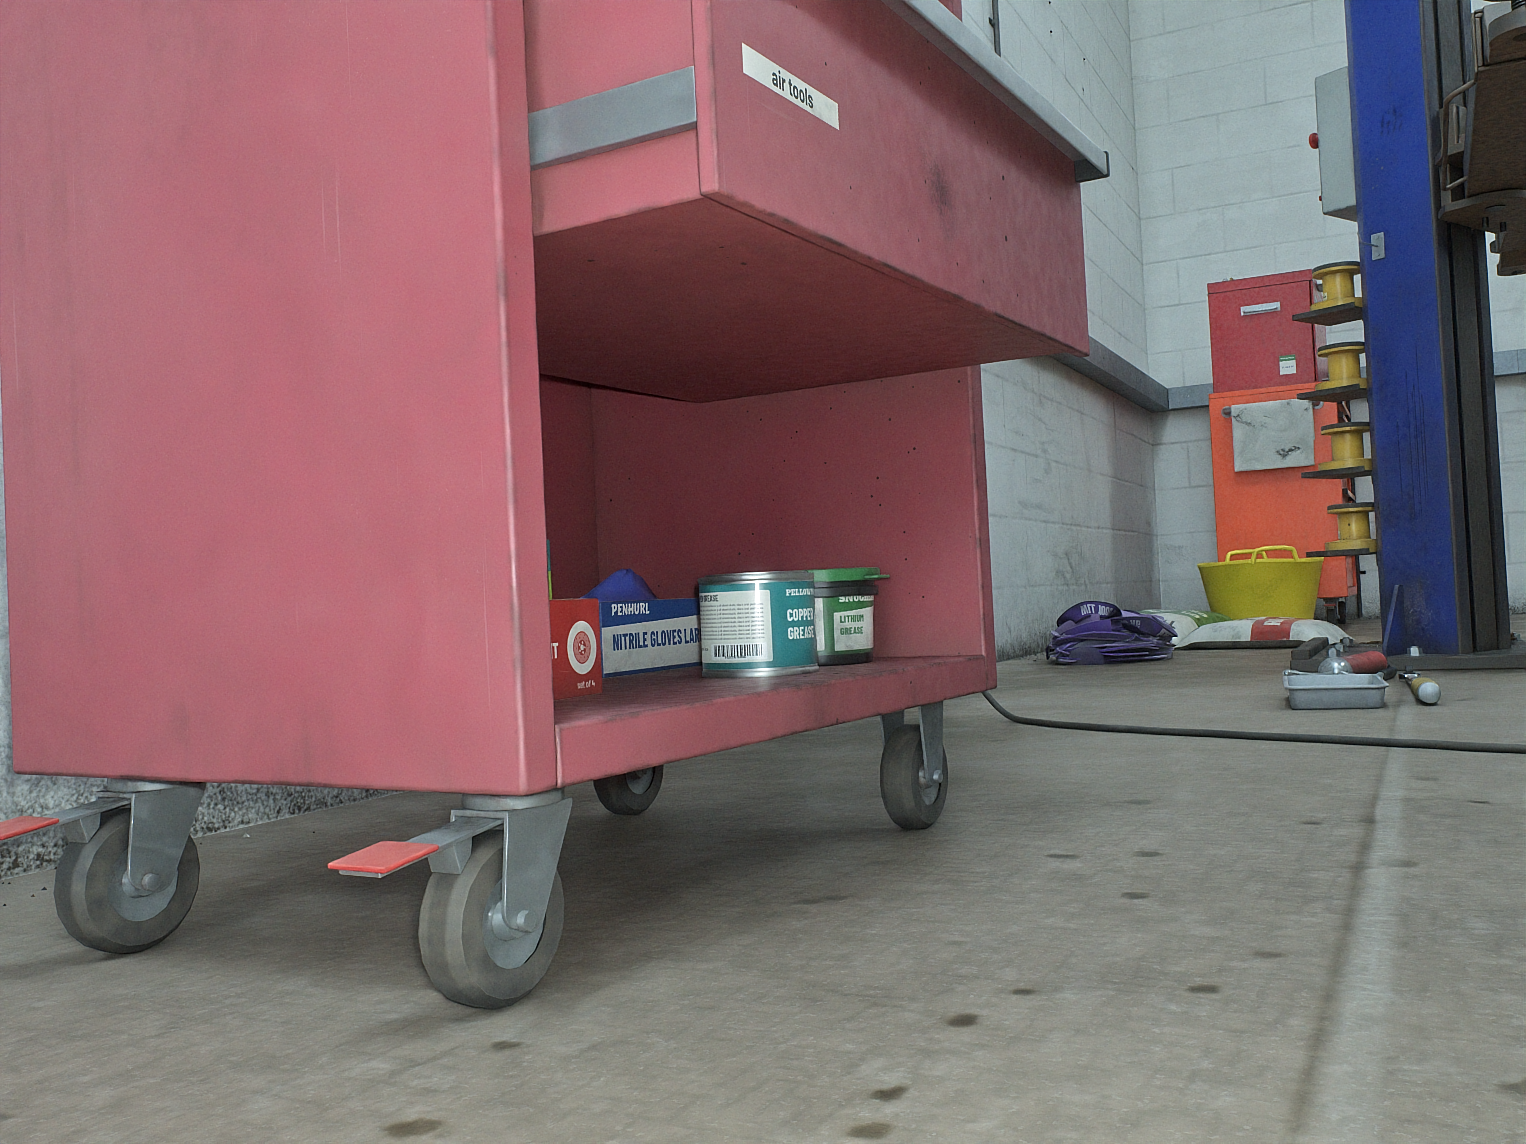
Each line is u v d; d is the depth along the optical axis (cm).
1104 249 584.4
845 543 136.0
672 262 83.5
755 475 141.4
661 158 71.6
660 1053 67.4
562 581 146.2
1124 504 593.0
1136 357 637.0
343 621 77.3
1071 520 503.4
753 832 130.3
